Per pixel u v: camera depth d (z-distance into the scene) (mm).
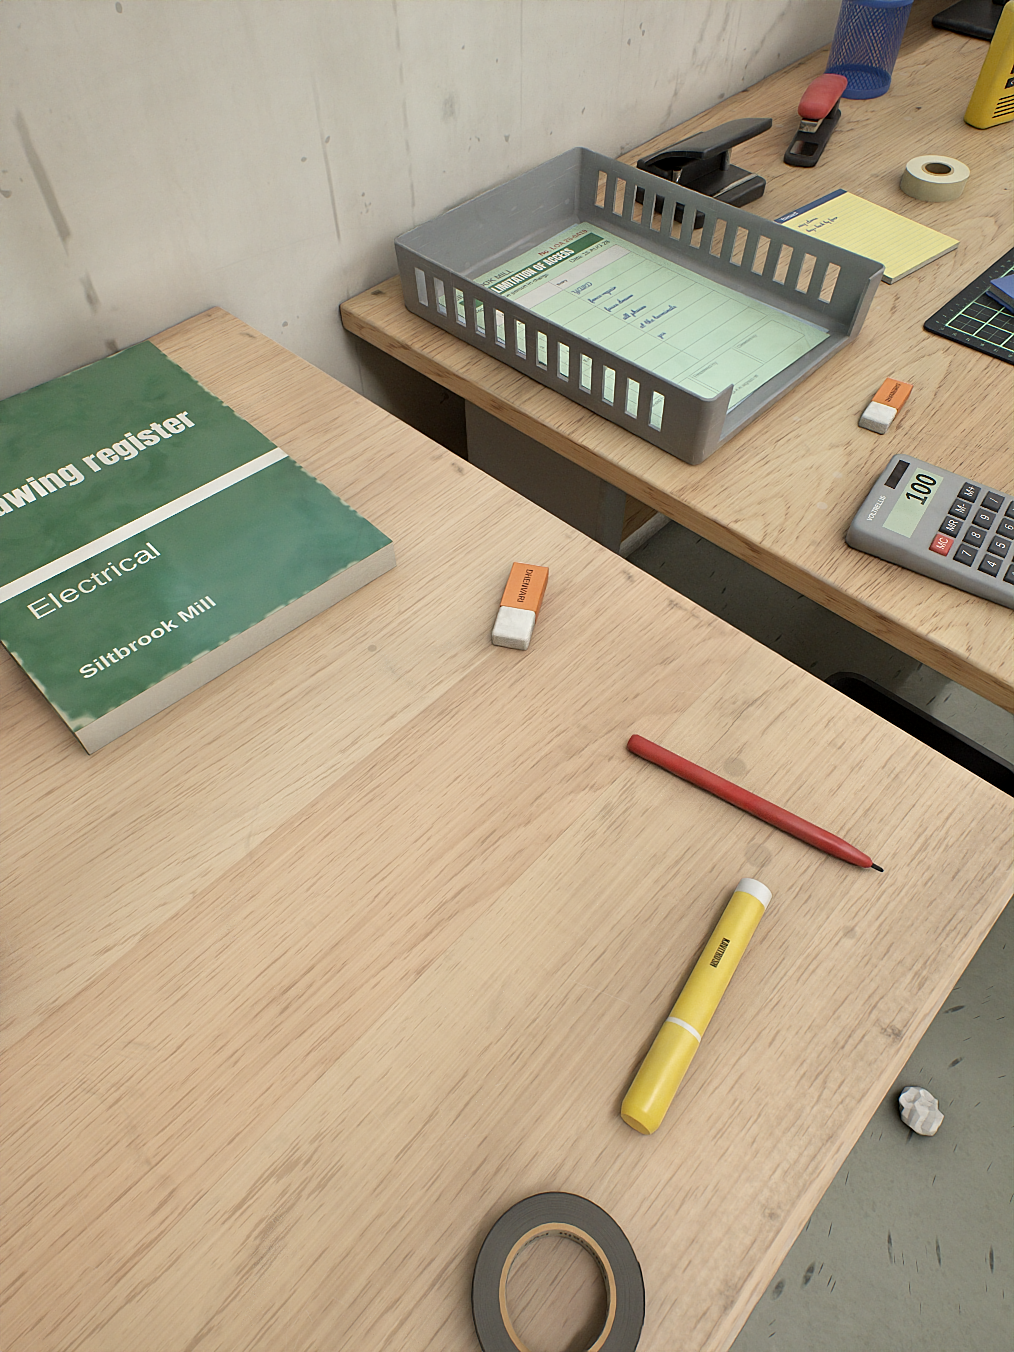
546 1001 415
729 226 859
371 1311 346
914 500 670
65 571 551
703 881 451
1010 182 1009
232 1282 352
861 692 1144
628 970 424
